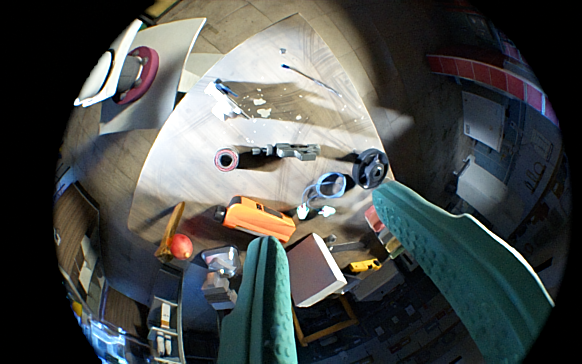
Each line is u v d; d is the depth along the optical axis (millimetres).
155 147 207
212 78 188
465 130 1784
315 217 497
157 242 322
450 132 1757
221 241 416
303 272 463
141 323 1054
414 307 3282
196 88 186
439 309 2815
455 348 1751
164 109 237
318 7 488
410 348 2639
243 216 350
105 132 134
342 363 3330
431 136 1655
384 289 1772
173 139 221
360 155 396
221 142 273
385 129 1373
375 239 742
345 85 286
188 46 159
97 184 465
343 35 705
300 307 3414
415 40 758
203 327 2720
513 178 1426
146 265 1185
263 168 344
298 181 399
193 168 276
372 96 1118
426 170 2039
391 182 58
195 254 405
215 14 310
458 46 647
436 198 2775
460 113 1587
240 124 268
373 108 1195
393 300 3310
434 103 1338
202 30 370
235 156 276
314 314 4312
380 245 811
